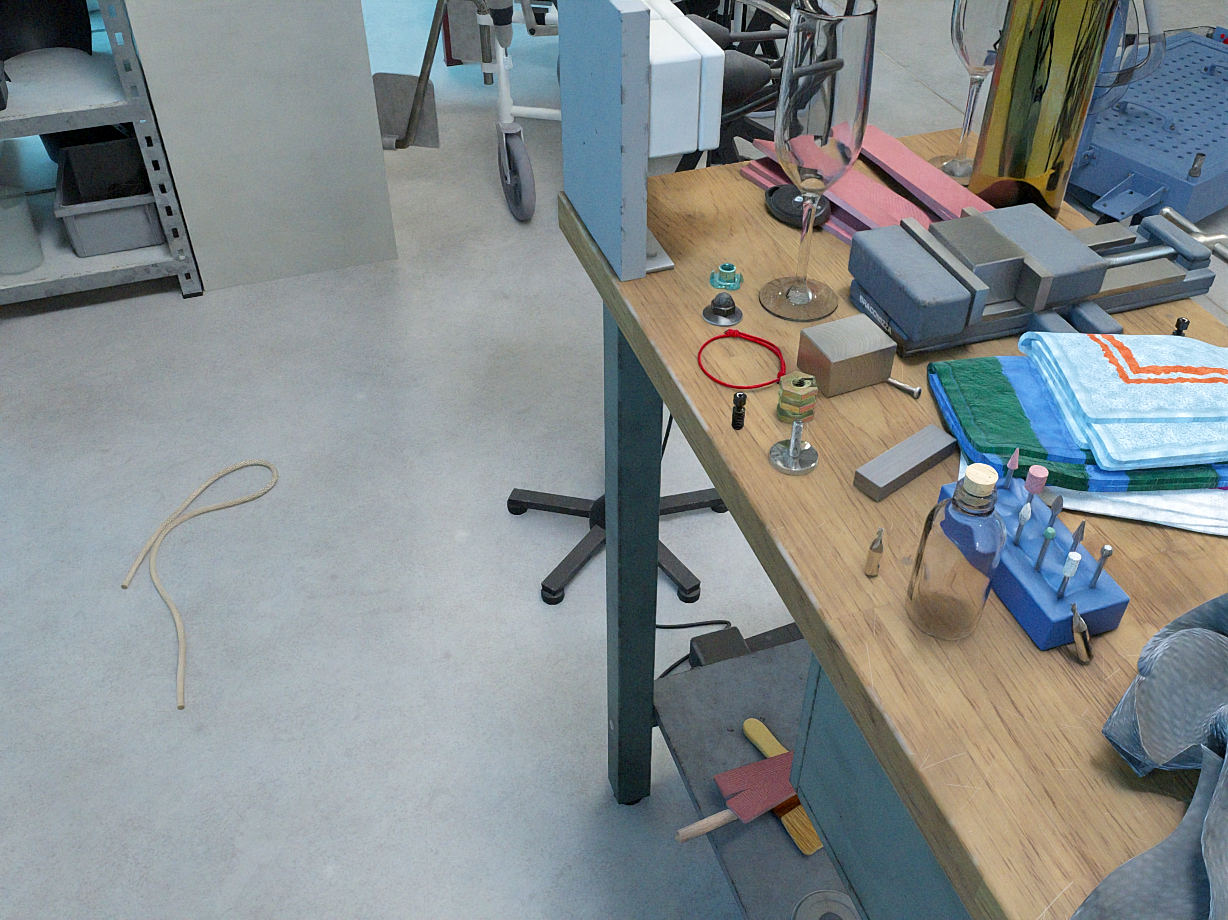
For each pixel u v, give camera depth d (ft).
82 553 6.002
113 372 7.217
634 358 3.281
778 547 2.096
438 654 5.488
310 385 7.108
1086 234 2.793
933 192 2.964
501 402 6.975
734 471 2.249
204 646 5.525
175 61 6.898
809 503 2.177
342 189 7.780
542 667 5.428
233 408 6.935
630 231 2.687
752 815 3.963
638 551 3.821
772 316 2.660
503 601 5.746
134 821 4.801
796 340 2.586
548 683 5.356
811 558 2.067
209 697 5.293
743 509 2.231
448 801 4.878
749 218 3.010
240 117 7.243
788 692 4.506
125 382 7.137
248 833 4.761
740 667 4.601
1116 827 1.653
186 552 6.008
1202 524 2.105
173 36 6.804
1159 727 1.707
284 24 6.970
